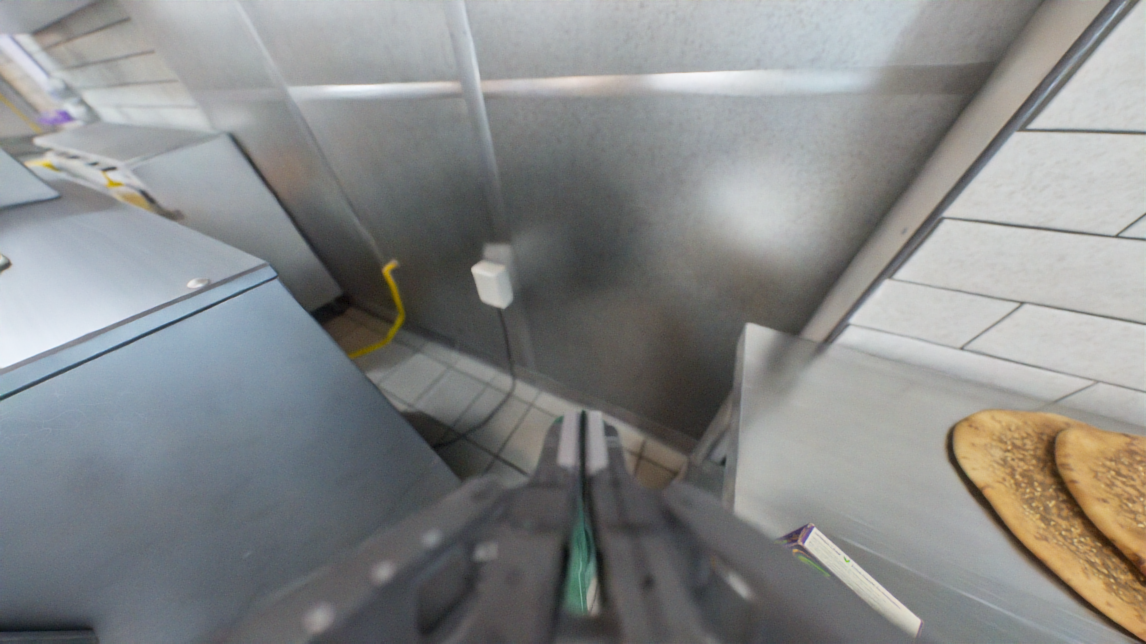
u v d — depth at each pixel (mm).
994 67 363
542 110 655
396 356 1773
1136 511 314
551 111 647
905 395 464
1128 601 275
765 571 53
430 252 1243
